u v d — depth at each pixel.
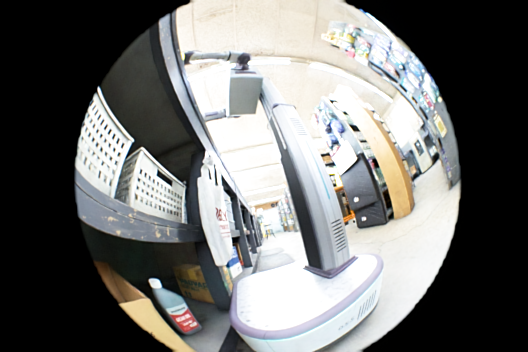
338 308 0.088
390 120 2.282
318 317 0.085
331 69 1.378
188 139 0.554
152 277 0.317
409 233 0.309
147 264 0.349
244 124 2.603
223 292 0.315
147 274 0.286
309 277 0.280
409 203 0.551
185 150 0.558
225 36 0.653
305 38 0.806
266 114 0.581
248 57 0.423
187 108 0.340
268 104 0.531
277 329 0.077
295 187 0.407
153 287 0.096
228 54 0.355
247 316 0.125
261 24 0.536
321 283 0.215
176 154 0.550
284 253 1.718
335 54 1.026
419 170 1.382
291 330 0.068
